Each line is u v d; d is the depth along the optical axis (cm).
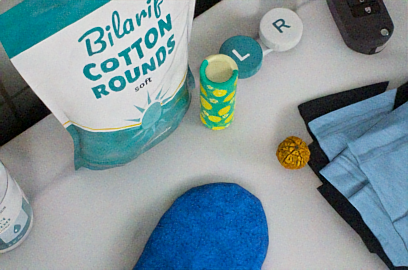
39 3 32.7
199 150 50.0
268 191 48.8
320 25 54.2
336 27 54.1
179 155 49.9
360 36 51.7
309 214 48.1
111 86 39.8
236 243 46.5
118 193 48.8
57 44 35.7
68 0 33.9
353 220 47.0
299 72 52.5
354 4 52.8
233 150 50.0
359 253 47.0
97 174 49.3
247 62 51.2
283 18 52.7
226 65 45.6
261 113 51.2
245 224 47.1
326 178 48.3
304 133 50.5
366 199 46.4
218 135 50.5
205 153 49.9
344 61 52.9
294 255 47.0
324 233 47.6
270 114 51.1
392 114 49.3
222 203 47.6
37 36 34.5
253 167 49.5
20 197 44.1
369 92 51.6
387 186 46.3
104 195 48.7
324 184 48.3
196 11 59.7
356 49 52.7
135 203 48.5
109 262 46.8
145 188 48.9
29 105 53.8
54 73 37.2
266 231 47.1
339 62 52.9
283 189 48.8
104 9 35.9
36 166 49.6
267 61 52.9
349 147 48.1
